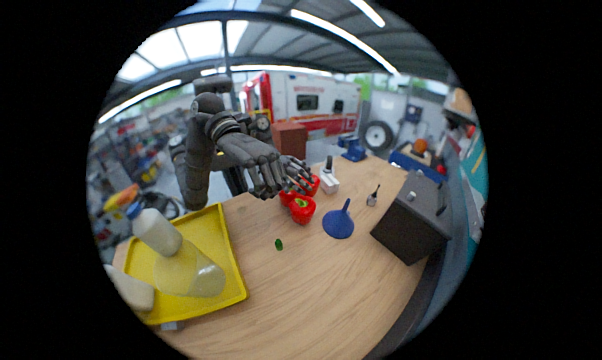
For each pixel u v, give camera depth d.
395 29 0.978
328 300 0.212
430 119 1.223
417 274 0.197
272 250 0.330
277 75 2.301
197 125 0.193
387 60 2.835
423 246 0.181
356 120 4.653
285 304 0.213
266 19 1.234
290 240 0.354
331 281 0.248
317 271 0.274
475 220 0.057
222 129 0.178
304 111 3.214
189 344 0.097
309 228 0.383
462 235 0.130
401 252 0.242
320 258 0.302
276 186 0.194
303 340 0.142
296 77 2.528
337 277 0.254
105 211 0.692
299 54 3.770
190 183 0.266
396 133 1.931
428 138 1.229
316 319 0.179
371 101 2.099
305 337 0.148
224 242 0.339
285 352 0.121
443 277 0.115
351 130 4.823
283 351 0.123
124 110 2.791
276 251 0.327
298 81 2.616
